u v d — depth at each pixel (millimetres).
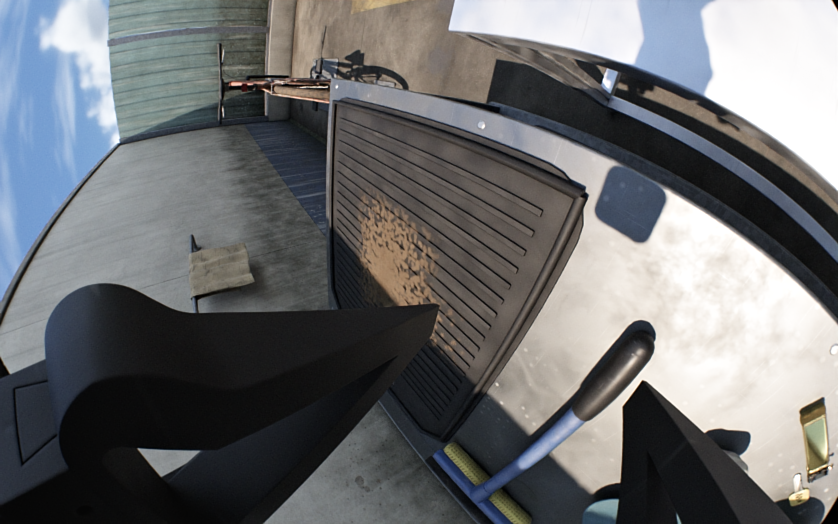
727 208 363
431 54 1208
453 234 331
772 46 59
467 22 260
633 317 186
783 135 77
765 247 301
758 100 85
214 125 2704
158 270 835
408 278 435
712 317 132
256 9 2192
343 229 595
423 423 537
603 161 180
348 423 53
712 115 453
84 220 952
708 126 473
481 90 1064
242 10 2109
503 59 933
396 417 606
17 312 424
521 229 251
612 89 577
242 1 2048
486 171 269
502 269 284
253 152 2037
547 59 373
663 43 128
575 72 429
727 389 120
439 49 1159
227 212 1242
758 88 82
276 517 376
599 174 186
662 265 160
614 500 190
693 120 504
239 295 841
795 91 57
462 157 288
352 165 491
